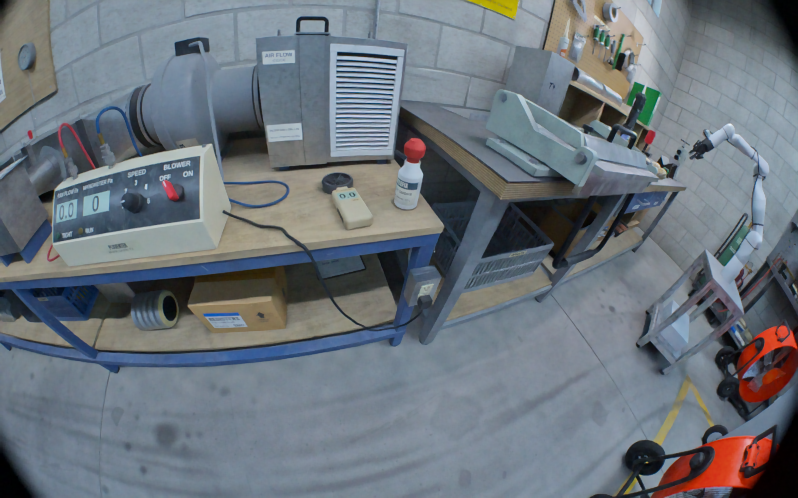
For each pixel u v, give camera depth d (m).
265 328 0.752
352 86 0.529
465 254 0.596
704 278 1.168
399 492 0.514
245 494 0.419
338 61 0.485
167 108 0.401
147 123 0.437
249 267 0.426
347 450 0.617
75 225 0.238
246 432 0.594
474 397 0.799
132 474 0.285
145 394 0.557
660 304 1.017
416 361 0.912
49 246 0.261
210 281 0.666
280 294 0.775
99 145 0.397
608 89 0.986
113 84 0.468
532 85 0.796
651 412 0.606
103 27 0.306
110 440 0.333
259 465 0.515
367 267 1.065
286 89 0.484
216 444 0.526
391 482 0.541
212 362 0.644
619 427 0.603
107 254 0.287
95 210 0.259
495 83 0.999
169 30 0.467
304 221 0.471
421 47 0.815
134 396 0.528
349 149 0.640
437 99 0.989
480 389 0.826
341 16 0.662
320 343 0.780
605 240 0.615
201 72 0.436
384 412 0.739
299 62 0.454
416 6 0.695
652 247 1.832
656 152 1.775
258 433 0.603
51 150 0.291
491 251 1.163
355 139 0.628
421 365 0.899
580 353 0.943
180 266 0.367
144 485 0.279
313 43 0.434
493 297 0.996
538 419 0.710
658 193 0.887
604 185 0.402
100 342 0.508
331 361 0.872
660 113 1.540
